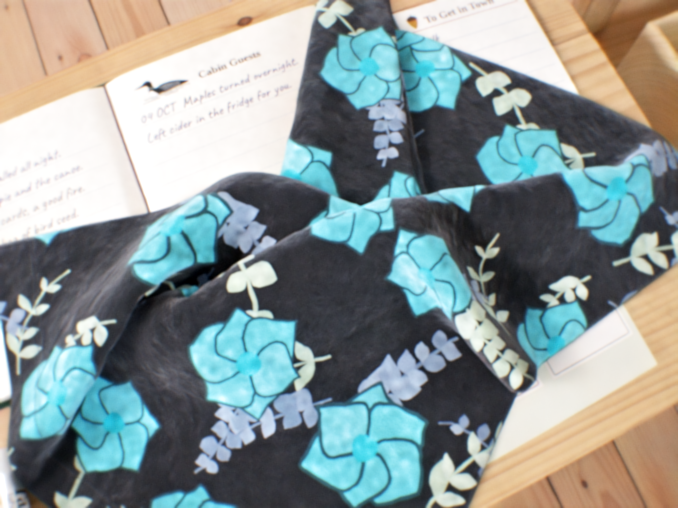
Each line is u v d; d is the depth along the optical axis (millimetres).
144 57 525
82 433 436
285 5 541
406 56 517
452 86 508
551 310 465
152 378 434
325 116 480
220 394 429
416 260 429
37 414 409
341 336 440
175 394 436
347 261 434
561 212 461
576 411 451
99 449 433
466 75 511
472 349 439
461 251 453
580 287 470
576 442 446
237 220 452
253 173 459
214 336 421
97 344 411
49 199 477
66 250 461
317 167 470
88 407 440
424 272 430
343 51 499
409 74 513
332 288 434
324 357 439
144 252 424
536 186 460
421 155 492
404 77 513
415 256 428
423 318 457
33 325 444
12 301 450
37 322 445
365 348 447
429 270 427
